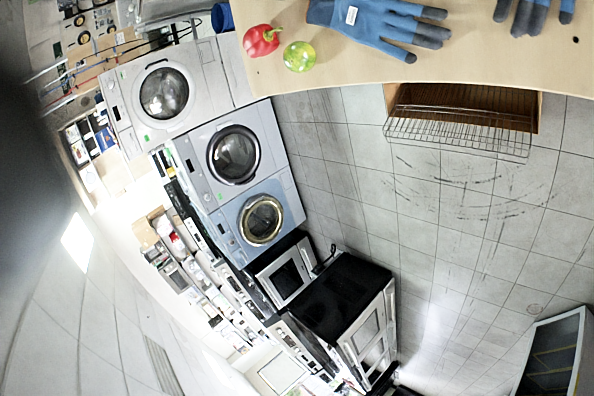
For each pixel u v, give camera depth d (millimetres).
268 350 6410
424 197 1499
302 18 389
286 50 387
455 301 1760
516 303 1310
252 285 2707
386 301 2095
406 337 2738
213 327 4677
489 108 950
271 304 2607
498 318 1493
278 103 2031
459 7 222
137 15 1148
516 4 172
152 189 3687
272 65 517
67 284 1193
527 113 826
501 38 210
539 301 1155
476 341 1814
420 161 1389
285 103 1965
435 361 2603
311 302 1992
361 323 1813
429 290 1925
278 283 3107
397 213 1738
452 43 258
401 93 1063
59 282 1073
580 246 837
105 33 2186
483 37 225
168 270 3757
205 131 1662
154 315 3170
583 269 849
